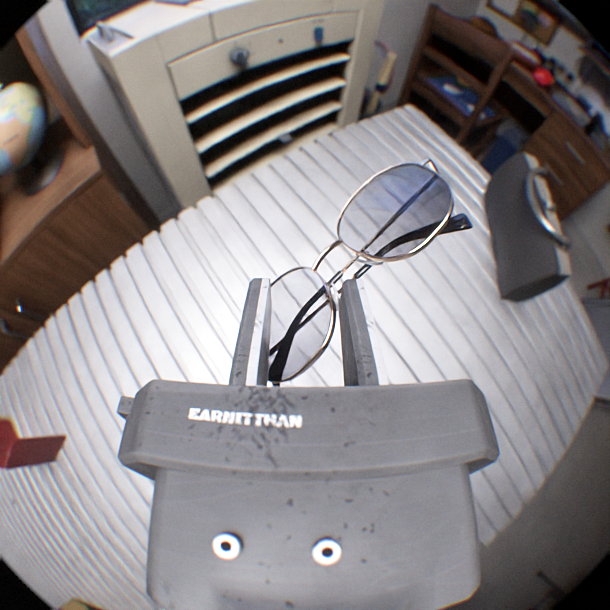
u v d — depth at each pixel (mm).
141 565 265
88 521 275
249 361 92
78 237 509
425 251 412
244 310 113
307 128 740
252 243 406
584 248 1313
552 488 940
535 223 298
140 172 903
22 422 308
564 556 755
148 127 377
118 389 344
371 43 490
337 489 58
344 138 465
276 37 366
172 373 351
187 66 325
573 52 545
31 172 409
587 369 365
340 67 602
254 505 54
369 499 56
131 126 567
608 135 687
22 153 296
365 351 96
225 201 421
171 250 410
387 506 54
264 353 110
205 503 54
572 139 703
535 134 879
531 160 311
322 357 364
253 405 70
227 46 333
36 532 242
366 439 64
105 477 303
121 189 552
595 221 1134
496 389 357
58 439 293
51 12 184
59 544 246
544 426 339
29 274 455
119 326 364
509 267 350
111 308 371
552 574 716
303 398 71
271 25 336
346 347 115
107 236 578
